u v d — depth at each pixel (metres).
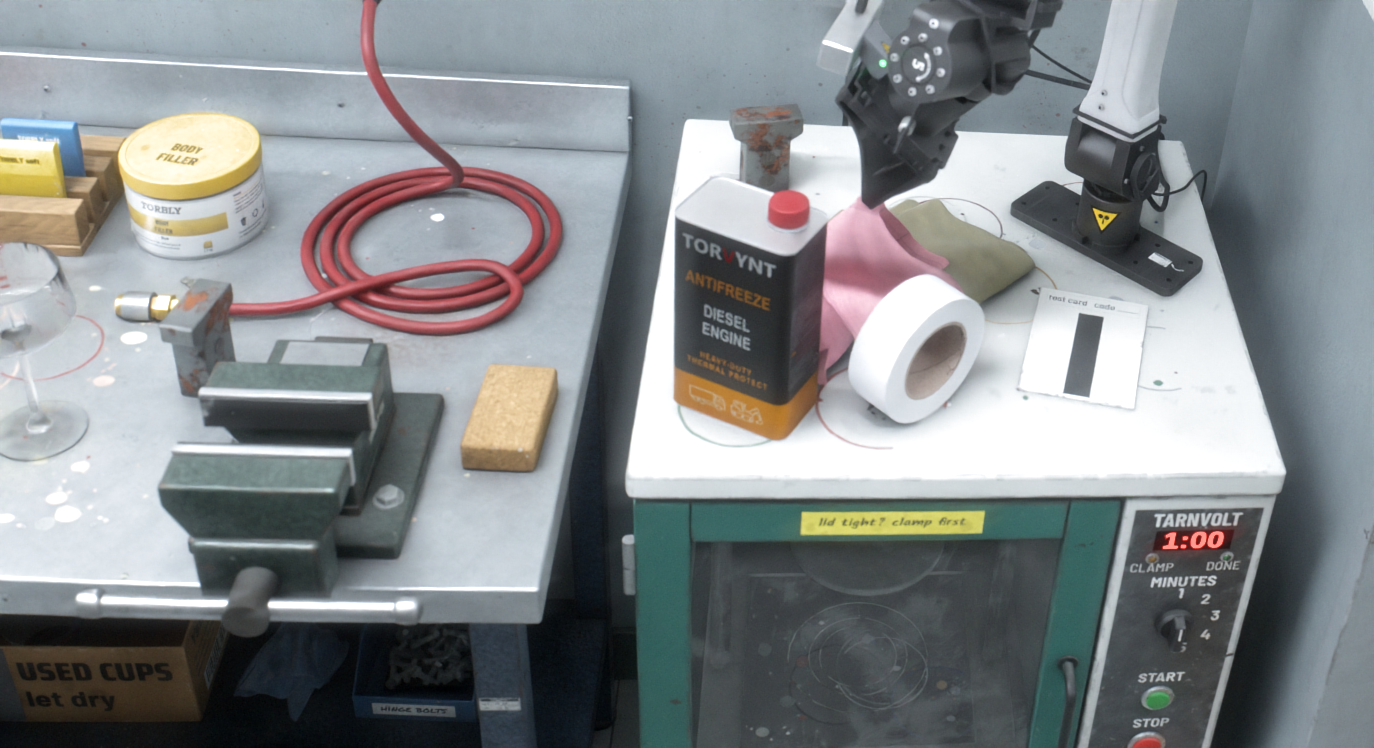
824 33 1.747
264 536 1.089
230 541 1.082
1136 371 1.443
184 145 1.458
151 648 1.664
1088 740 1.495
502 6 1.656
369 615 1.093
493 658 1.298
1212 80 1.877
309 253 1.476
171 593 1.139
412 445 1.286
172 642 1.810
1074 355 1.447
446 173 1.631
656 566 1.282
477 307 1.474
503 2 1.654
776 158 1.566
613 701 2.084
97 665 1.658
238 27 1.606
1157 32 1.482
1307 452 1.546
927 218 1.573
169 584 1.136
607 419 1.942
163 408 1.285
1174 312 1.534
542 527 1.261
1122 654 1.443
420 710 1.789
